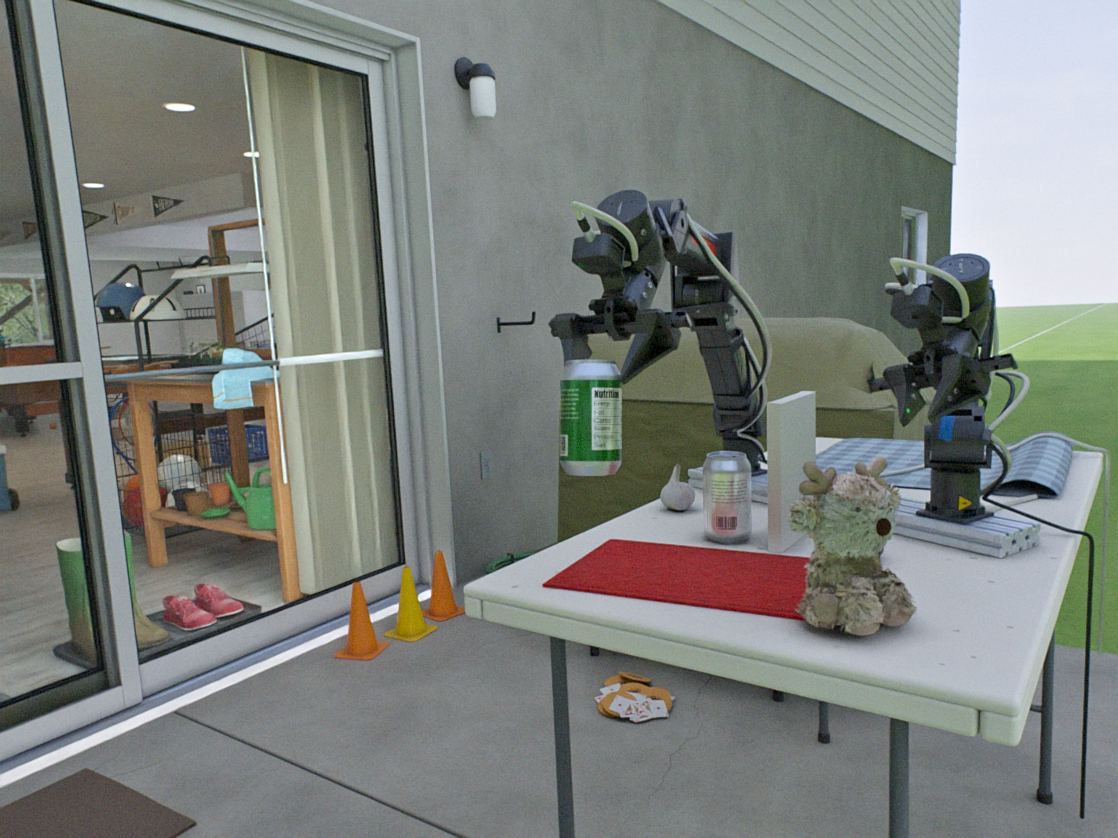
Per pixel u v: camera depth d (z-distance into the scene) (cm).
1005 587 94.2
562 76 372.6
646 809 179.1
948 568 101.4
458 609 302.4
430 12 304.7
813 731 207.9
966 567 101.5
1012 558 104.1
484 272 335.4
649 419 231.2
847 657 77.9
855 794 181.3
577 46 381.0
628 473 236.0
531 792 187.2
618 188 415.4
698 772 192.1
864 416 197.1
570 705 226.8
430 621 293.1
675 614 90.3
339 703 234.5
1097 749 195.4
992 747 197.7
